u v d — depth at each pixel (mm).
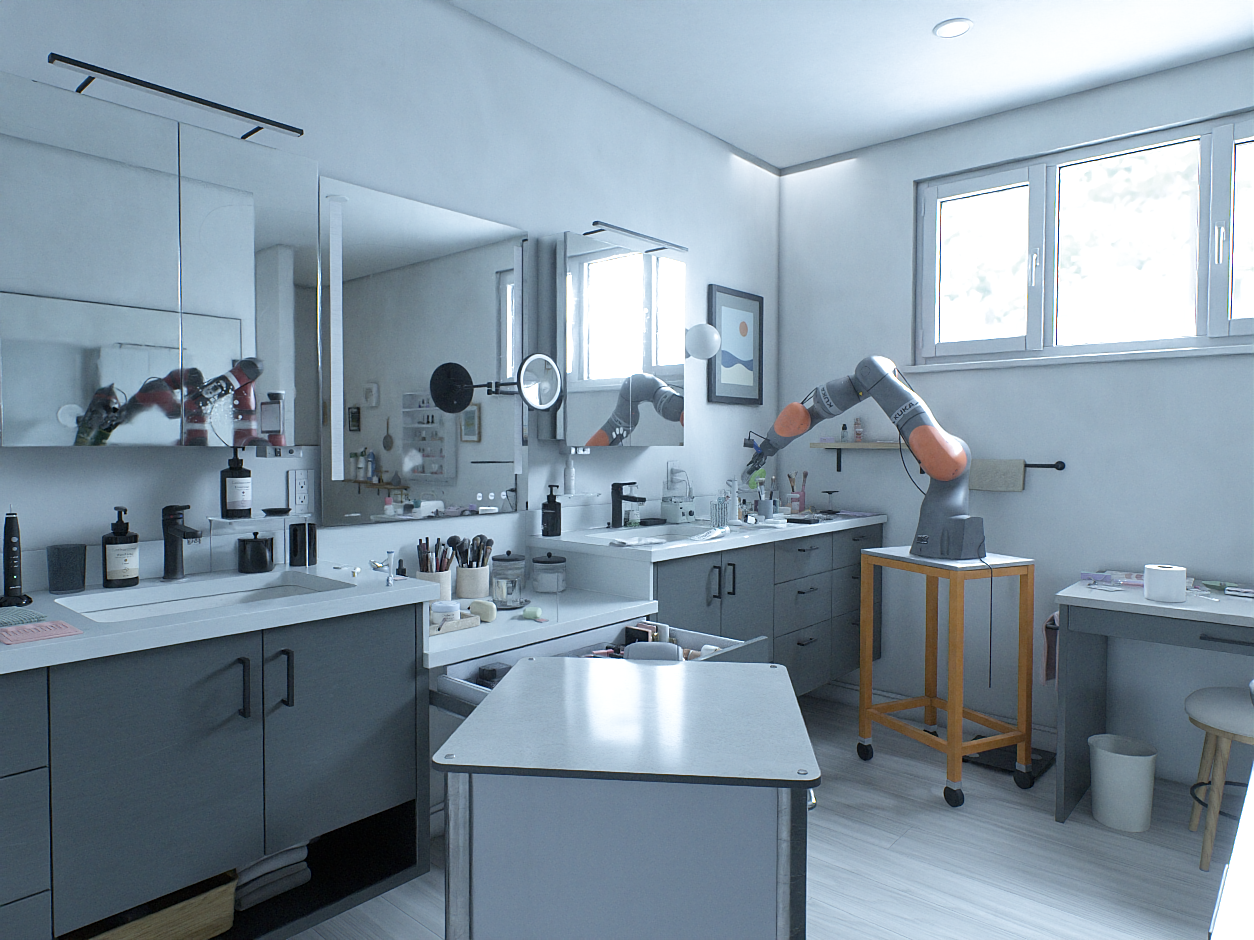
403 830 1830
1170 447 2912
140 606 1735
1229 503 2801
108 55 1791
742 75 2956
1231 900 651
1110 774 2552
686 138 3386
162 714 1397
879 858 2370
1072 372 3118
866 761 3095
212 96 1959
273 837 1550
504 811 896
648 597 2400
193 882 1441
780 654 2980
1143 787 2522
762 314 3819
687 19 2567
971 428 3375
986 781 2914
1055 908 2117
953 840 2479
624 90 3084
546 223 2796
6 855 1235
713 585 2645
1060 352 3185
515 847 896
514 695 1128
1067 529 3141
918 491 3530
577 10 2515
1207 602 2445
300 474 2141
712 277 3549
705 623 2615
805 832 861
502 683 1184
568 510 2890
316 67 2156
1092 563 3085
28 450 1697
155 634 1368
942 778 2939
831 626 3286
